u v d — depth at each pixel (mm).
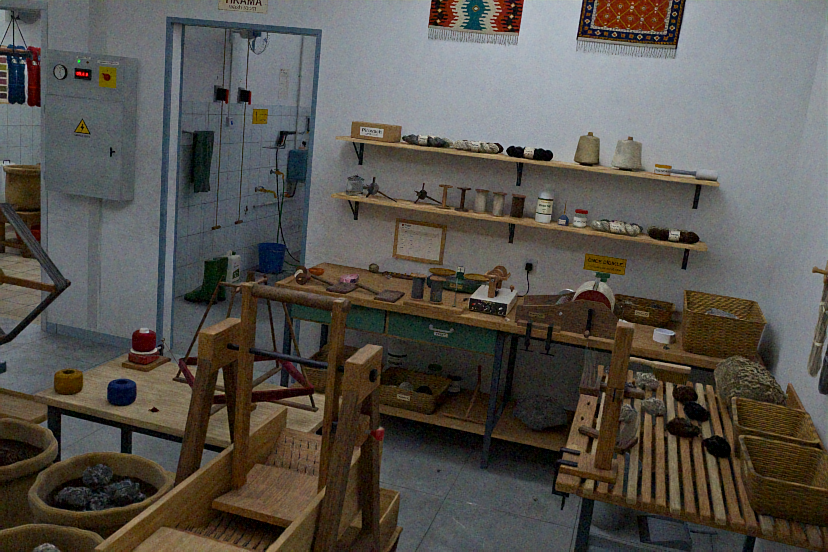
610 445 2321
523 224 4136
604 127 4138
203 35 6352
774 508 2190
